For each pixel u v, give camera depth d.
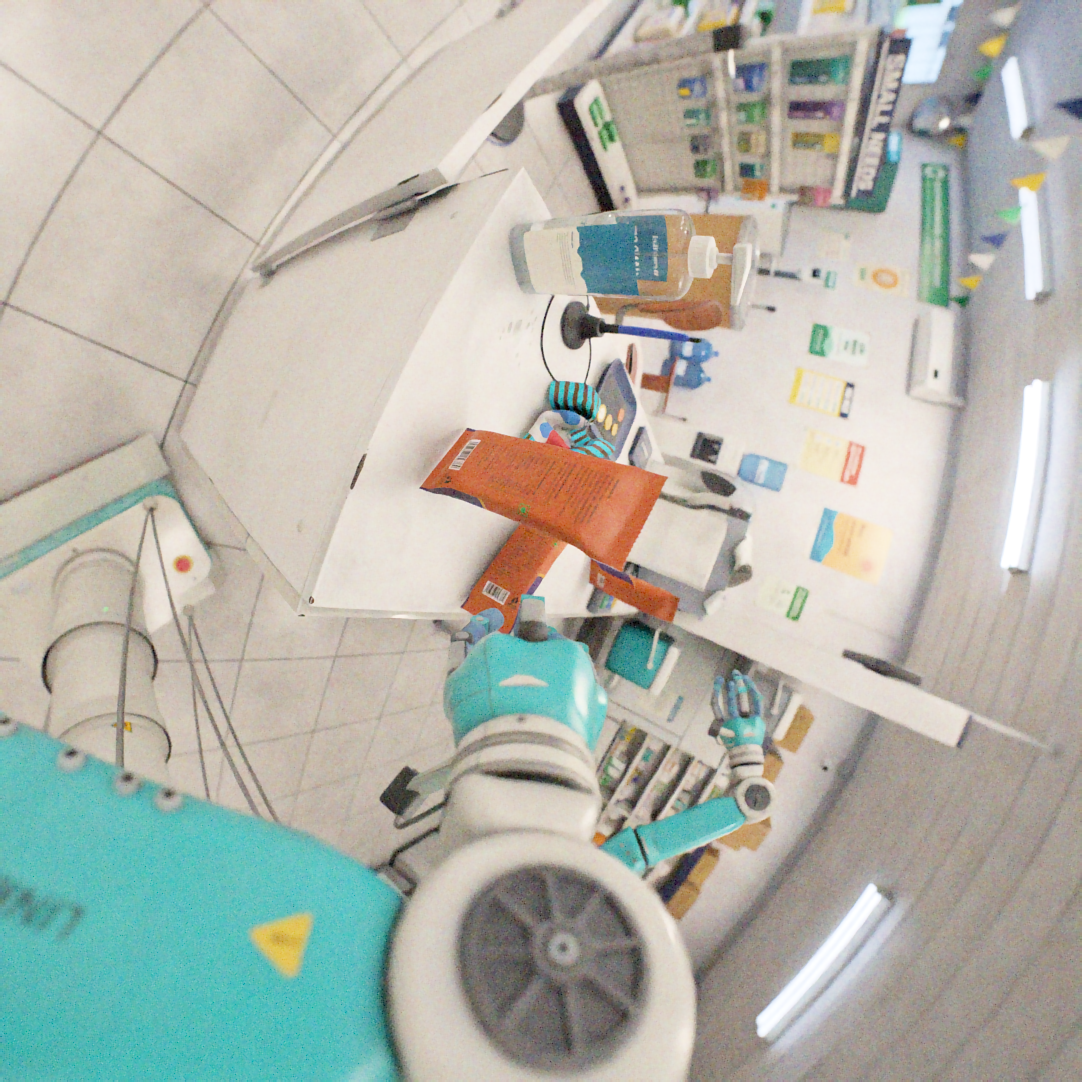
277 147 0.620
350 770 1.688
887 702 0.907
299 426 0.342
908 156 2.511
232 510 0.400
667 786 2.856
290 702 1.276
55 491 0.468
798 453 2.898
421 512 0.342
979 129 1.861
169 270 0.577
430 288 0.282
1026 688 0.979
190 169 0.509
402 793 0.170
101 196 0.409
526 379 0.397
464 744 0.130
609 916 0.060
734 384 3.286
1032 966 0.452
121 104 0.356
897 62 0.600
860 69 0.679
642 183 1.661
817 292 2.972
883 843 1.413
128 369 0.588
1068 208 0.998
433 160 0.291
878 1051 0.664
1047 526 1.106
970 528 1.798
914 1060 0.546
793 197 1.297
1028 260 1.295
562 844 0.079
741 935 2.145
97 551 0.500
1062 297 1.096
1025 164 1.312
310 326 0.398
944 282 2.305
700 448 3.098
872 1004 0.826
